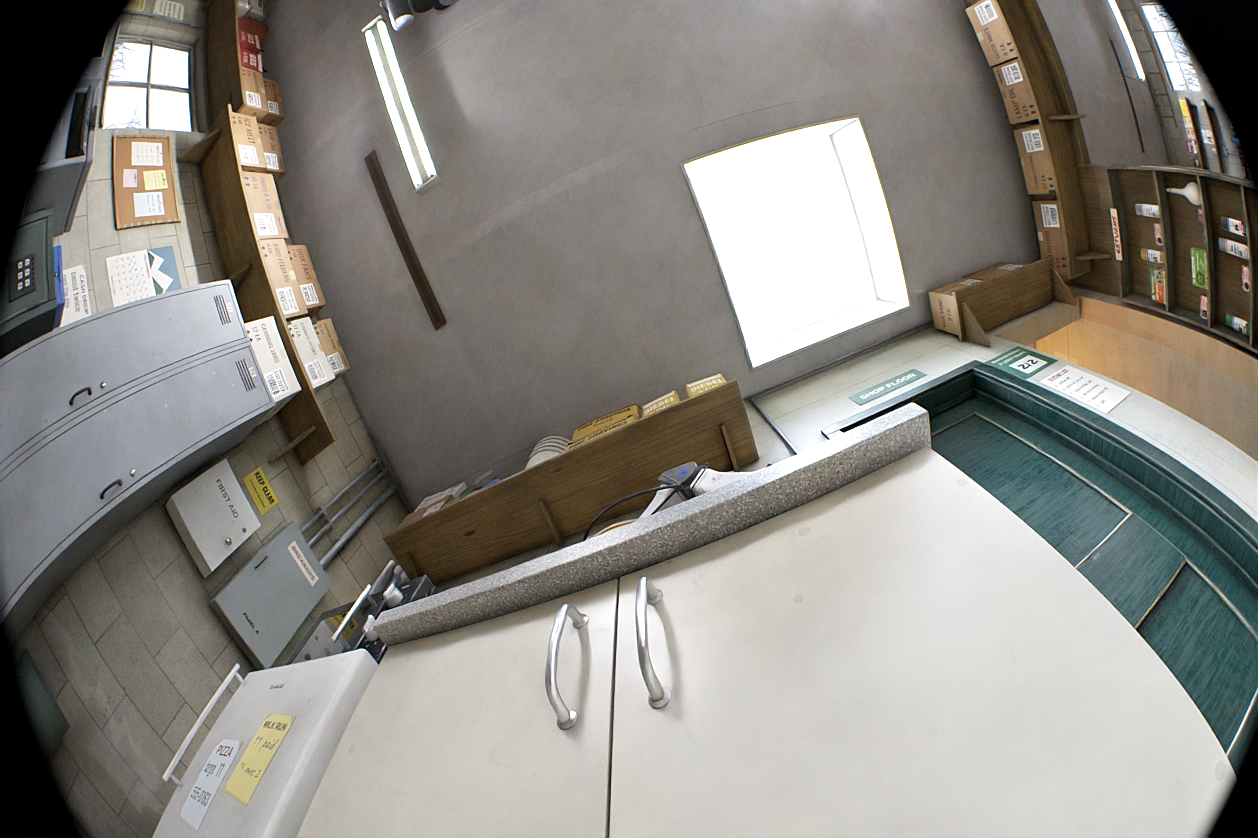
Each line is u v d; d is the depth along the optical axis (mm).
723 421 1744
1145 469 633
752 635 343
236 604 1091
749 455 1803
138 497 650
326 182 1812
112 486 488
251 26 962
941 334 2073
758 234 2477
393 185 1883
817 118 1800
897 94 1685
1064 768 115
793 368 2359
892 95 1692
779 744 246
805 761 226
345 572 1896
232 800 264
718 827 210
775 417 2098
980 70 1500
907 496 391
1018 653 196
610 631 423
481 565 2004
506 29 1567
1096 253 1393
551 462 1800
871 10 1456
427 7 1336
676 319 2253
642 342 2298
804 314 2650
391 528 2408
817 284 2579
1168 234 710
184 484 1019
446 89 1688
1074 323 1748
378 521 2305
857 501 426
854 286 2576
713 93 1770
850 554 368
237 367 1137
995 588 248
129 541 676
